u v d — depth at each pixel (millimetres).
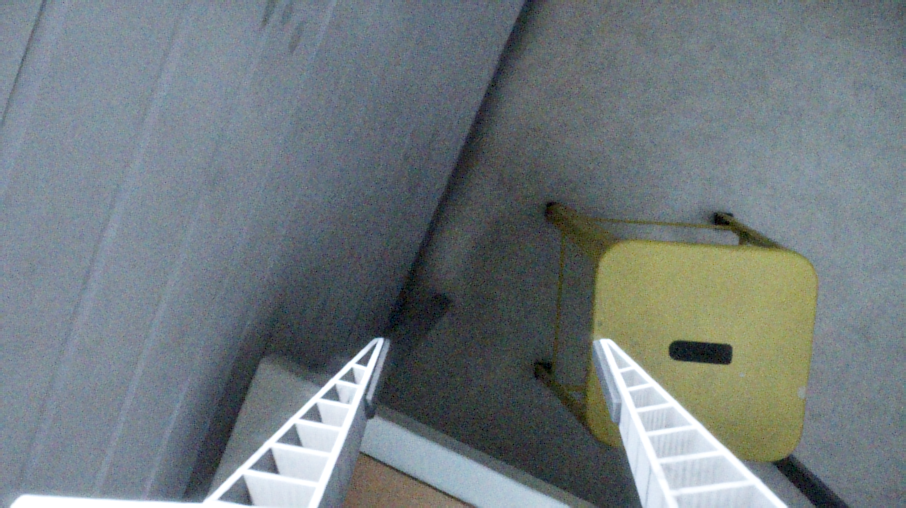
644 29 1078
